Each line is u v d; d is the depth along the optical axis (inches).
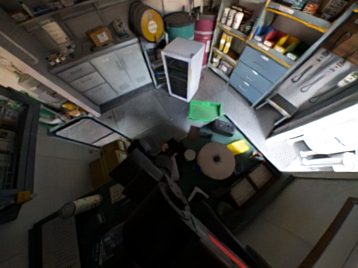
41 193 22.56
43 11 36.02
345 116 27.66
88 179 37.36
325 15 28.36
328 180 13.33
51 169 27.42
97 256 15.39
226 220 16.66
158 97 79.19
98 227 18.12
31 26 40.95
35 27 41.84
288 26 44.82
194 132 26.10
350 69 35.13
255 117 68.09
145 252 3.25
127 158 5.79
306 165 50.53
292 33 44.94
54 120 63.63
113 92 71.63
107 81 63.96
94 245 16.06
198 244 3.73
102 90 66.15
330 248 7.19
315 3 31.69
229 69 73.87
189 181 21.40
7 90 16.65
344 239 7.07
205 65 90.81
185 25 56.37
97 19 52.44
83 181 35.02
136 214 4.05
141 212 3.99
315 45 32.76
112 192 20.87
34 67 37.63
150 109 74.36
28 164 15.08
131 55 58.94
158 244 3.40
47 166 26.82
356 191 9.77
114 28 54.67
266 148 58.55
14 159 14.47
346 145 35.70
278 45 44.92
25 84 40.83
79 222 18.16
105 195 20.69
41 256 16.00
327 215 9.86
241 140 23.74
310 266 7.09
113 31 57.82
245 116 68.72
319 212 10.68
